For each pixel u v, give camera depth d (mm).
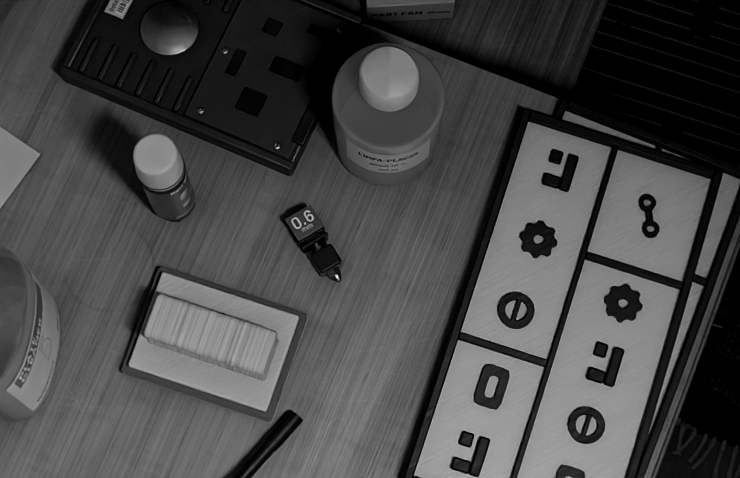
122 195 938
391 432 905
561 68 1184
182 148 945
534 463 891
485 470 890
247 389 899
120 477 898
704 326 920
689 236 923
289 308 916
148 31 947
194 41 946
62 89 954
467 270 928
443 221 935
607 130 947
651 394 895
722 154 1611
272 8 951
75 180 940
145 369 901
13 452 901
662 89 1628
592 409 895
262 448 890
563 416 898
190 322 885
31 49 960
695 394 1864
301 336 914
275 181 941
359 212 936
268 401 897
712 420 1857
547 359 906
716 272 920
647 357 906
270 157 927
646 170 933
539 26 1192
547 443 894
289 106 936
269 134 932
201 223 934
